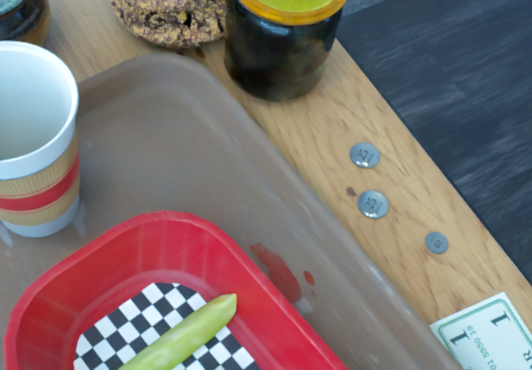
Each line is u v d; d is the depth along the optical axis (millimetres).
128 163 524
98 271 450
